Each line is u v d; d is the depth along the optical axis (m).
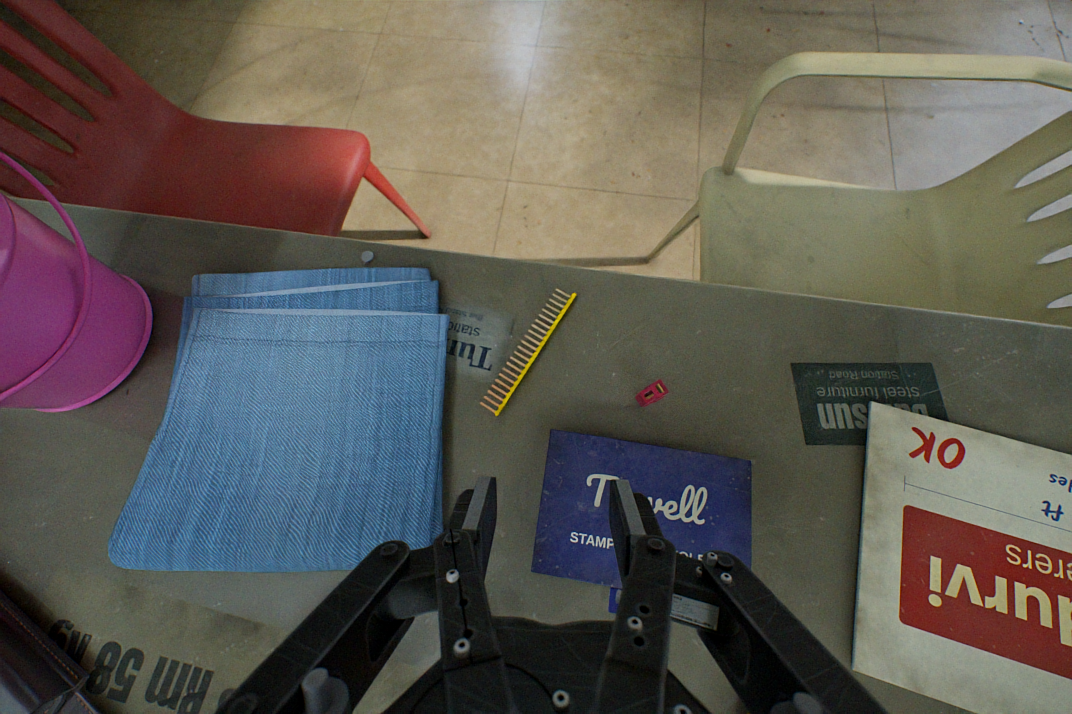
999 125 1.352
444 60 1.538
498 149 1.404
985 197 0.701
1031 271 0.632
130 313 0.283
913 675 0.217
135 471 0.273
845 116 1.387
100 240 0.329
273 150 0.889
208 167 0.888
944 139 1.344
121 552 0.234
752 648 0.102
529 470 0.263
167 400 0.271
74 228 0.239
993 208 0.690
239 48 1.600
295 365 0.275
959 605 0.226
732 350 0.281
